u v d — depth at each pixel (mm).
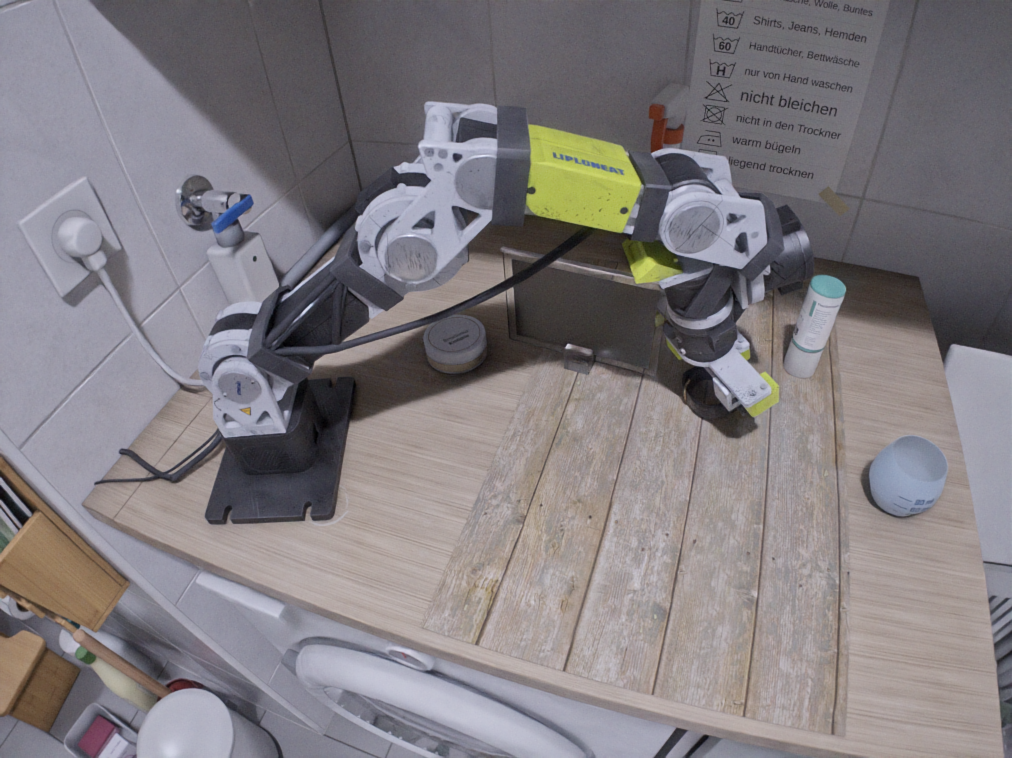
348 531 529
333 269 412
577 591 477
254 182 731
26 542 525
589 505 535
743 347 526
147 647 1302
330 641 766
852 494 524
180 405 654
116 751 1038
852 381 625
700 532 508
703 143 741
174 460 596
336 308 432
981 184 642
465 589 484
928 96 601
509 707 700
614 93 735
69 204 481
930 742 363
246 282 675
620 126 764
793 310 713
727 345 503
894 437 566
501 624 461
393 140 888
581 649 443
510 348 691
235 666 869
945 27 543
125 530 553
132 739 1157
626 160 413
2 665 1095
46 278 484
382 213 393
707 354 523
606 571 489
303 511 537
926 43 563
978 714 370
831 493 525
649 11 650
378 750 1161
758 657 426
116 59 497
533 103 779
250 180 723
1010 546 751
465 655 445
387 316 746
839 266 777
